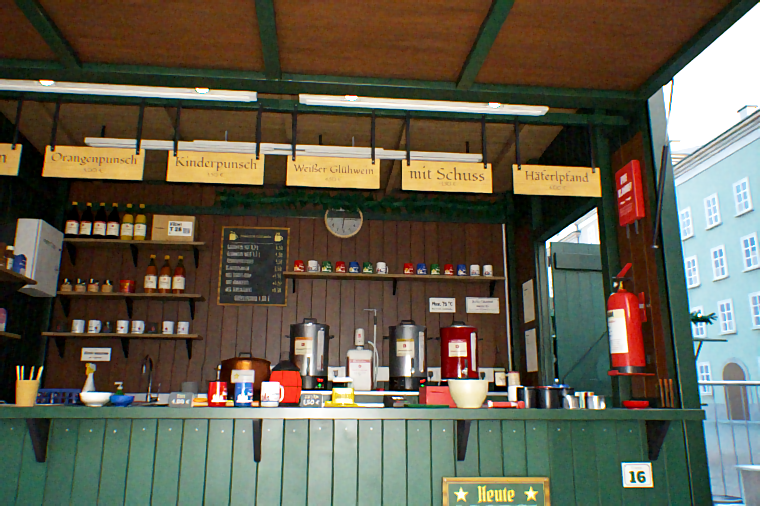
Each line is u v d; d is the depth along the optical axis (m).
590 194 2.989
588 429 2.453
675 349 2.563
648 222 2.882
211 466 2.289
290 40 2.364
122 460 2.266
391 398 2.568
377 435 2.372
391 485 2.334
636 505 2.401
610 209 3.228
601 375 4.075
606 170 3.280
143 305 4.524
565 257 4.202
